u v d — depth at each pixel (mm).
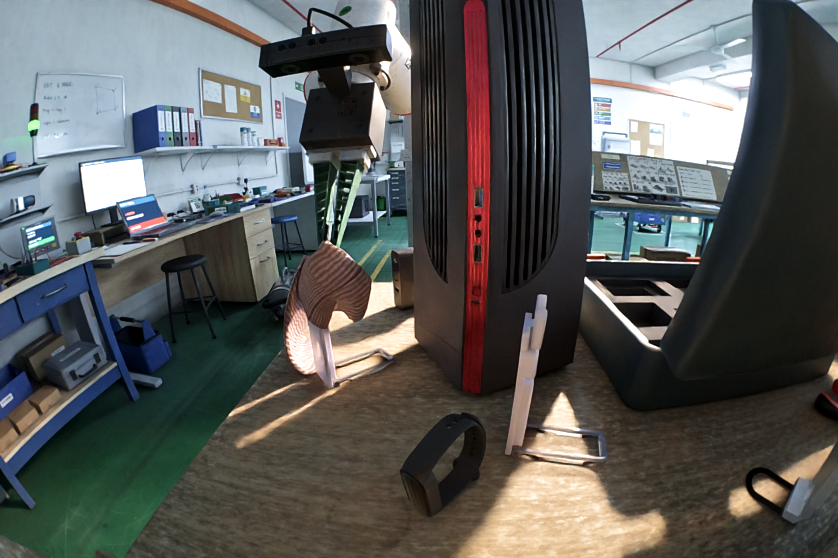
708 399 246
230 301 2617
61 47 1071
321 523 185
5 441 624
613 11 3240
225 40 2796
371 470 229
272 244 2787
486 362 287
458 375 304
